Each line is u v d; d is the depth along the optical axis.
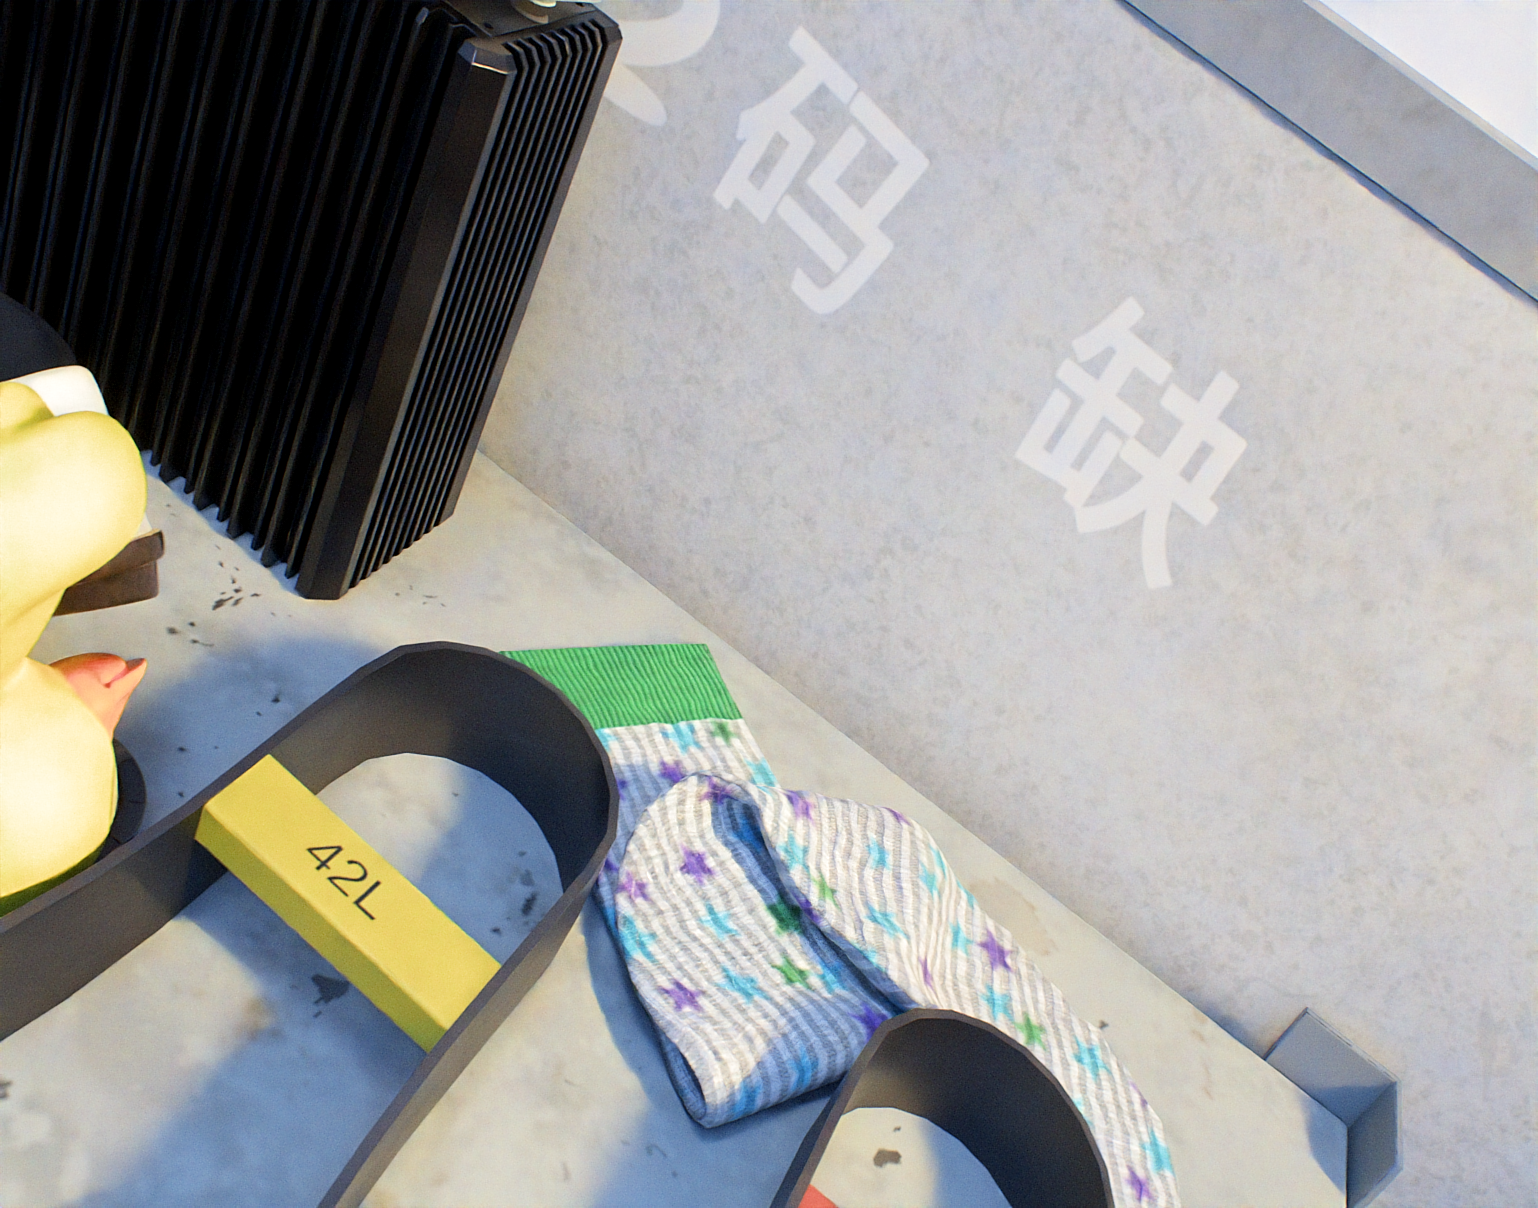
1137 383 0.420
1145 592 0.441
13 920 0.267
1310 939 0.464
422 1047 0.301
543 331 0.480
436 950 0.307
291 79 0.351
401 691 0.367
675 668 0.451
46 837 0.276
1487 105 0.382
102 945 0.298
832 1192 0.355
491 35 0.337
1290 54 0.375
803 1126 0.364
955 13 0.401
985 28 0.400
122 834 0.320
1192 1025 0.462
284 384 0.386
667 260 0.456
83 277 0.391
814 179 0.430
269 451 0.398
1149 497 0.430
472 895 0.363
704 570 0.491
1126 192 0.402
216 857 0.308
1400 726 0.429
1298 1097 0.463
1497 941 0.443
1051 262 0.416
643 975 0.357
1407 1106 0.473
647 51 0.433
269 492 0.397
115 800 0.295
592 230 0.461
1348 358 0.398
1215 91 0.386
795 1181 0.314
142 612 0.374
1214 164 0.392
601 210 0.457
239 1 0.349
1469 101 0.383
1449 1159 0.475
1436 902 0.445
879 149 0.421
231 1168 0.291
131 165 0.382
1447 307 0.385
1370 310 0.392
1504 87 0.379
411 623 0.417
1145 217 0.403
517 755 0.386
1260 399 0.410
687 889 0.386
